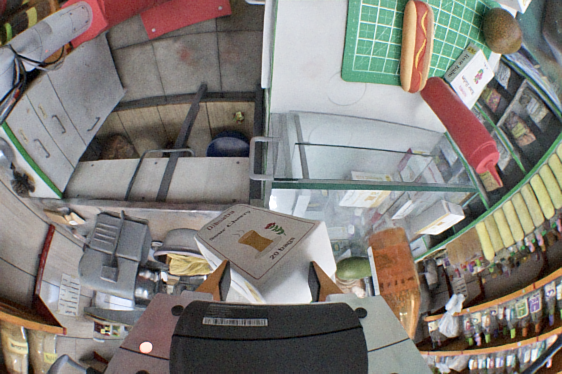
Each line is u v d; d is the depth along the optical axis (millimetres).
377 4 178
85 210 655
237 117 1129
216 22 861
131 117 1069
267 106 646
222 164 817
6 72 86
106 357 946
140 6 398
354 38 224
